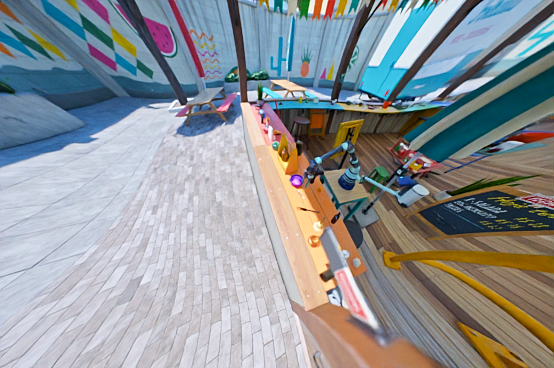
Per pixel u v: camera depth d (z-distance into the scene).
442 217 1.851
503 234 1.610
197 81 5.606
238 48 1.827
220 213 2.167
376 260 1.762
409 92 5.657
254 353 1.189
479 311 1.556
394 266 1.682
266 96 5.316
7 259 1.705
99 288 1.477
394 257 1.663
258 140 1.688
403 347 0.309
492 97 0.885
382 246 1.893
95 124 3.735
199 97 3.630
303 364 1.176
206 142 3.328
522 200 1.543
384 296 1.498
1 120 2.897
